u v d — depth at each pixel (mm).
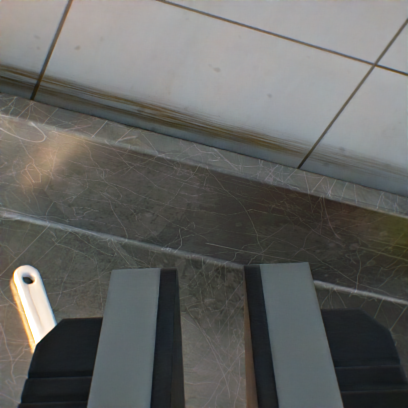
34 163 678
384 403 87
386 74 675
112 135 667
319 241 753
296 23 639
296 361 86
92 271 721
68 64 664
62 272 711
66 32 642
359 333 98
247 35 646
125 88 682
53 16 631
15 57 657
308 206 720
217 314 742
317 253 765
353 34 647
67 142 662
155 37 646
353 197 721
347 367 93
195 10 630
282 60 664
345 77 677
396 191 773
